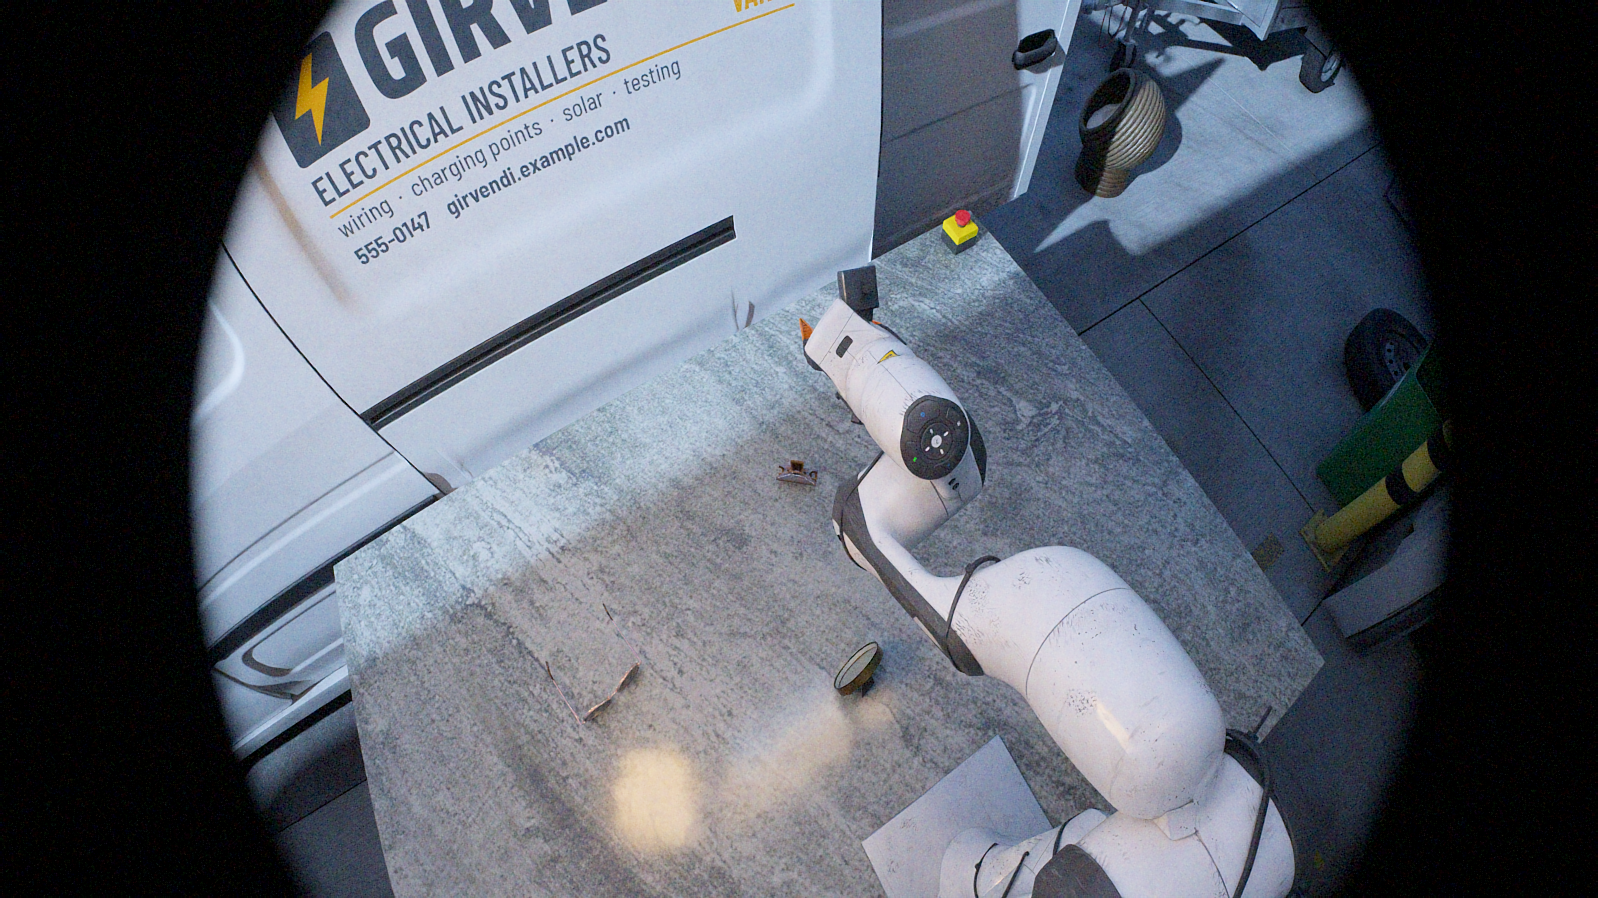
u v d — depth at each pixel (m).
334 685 1.518
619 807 0.970
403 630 1.097
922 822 0.947
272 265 0.748
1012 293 1.431
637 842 0.947
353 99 0.693
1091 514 1.183
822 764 0.997
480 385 1.125
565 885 0.916
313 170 0.716
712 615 1.108
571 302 1.117
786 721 1.028
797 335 1.384
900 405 0.513
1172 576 1.124
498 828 0.951
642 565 1.152
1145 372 2.346
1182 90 3.225
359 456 1.061
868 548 0.563
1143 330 2.438
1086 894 0.321
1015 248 2.639
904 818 0.951
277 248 0.739
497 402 1.182
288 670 1.365
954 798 0.962
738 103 1.033
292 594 1.171
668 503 1.207
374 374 0.965
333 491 1.082
